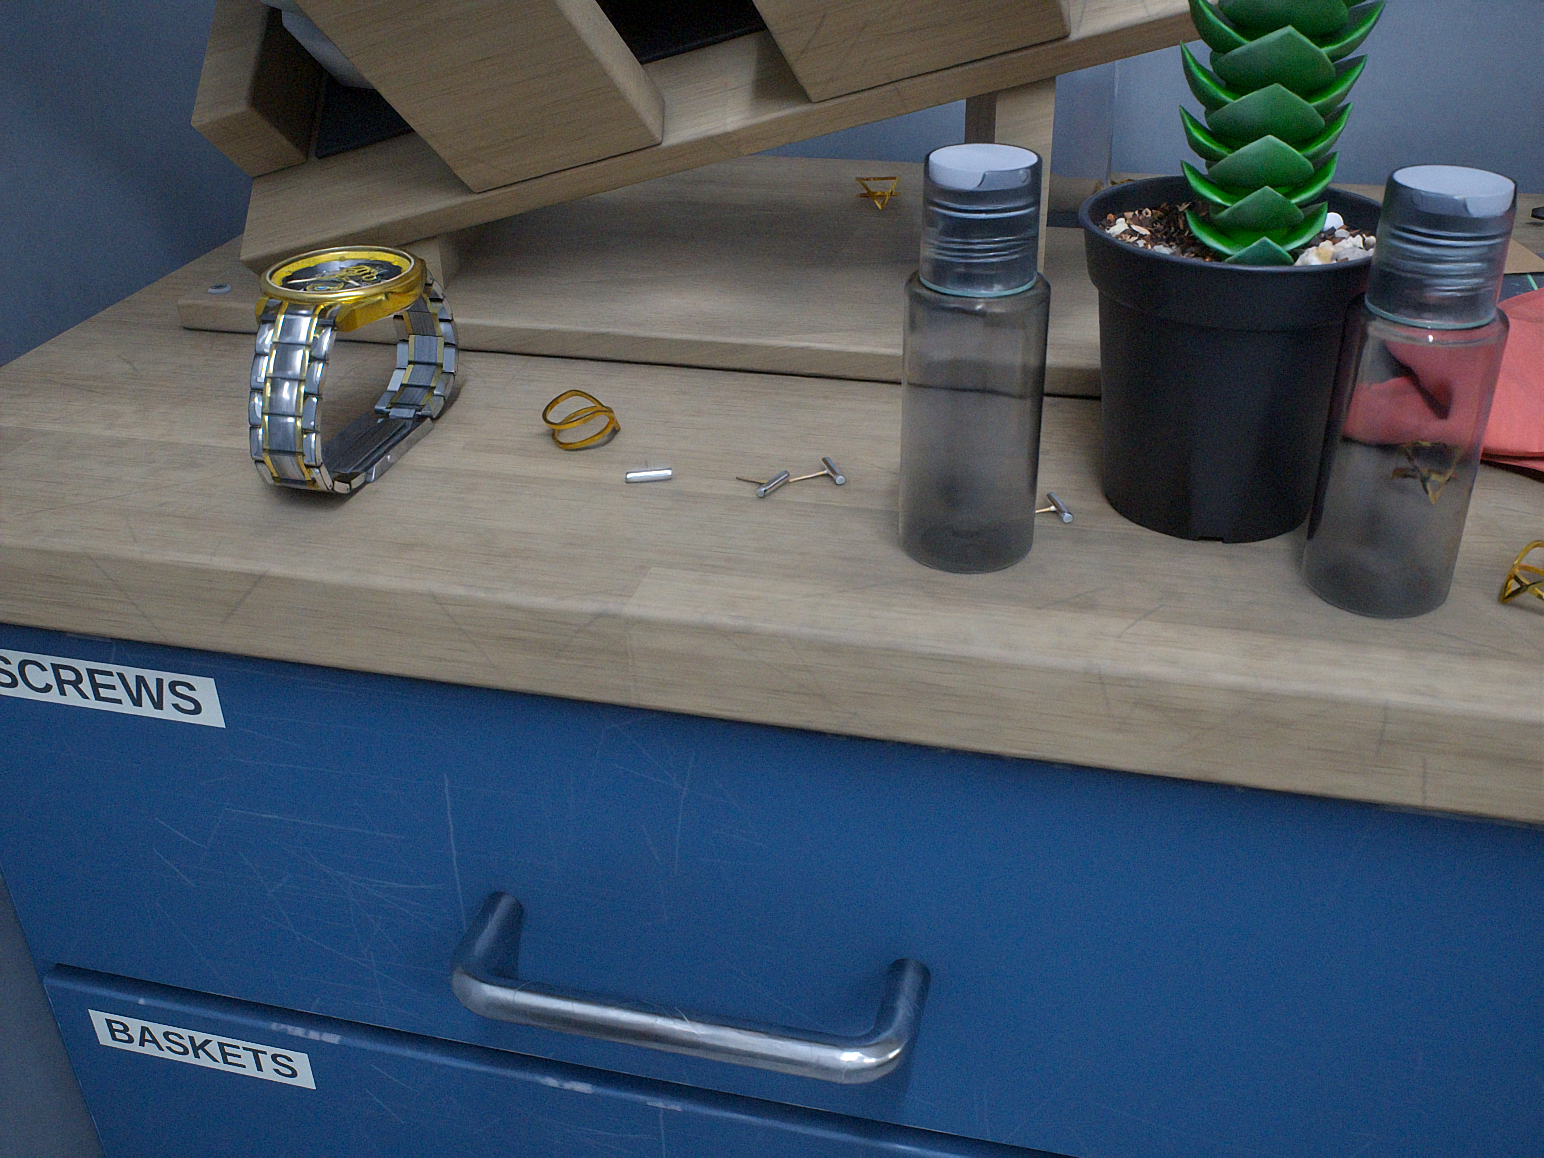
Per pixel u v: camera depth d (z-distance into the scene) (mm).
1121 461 391
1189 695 336
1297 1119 406
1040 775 371
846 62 437
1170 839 371
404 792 428
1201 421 367
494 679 384
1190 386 363
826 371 483
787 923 416
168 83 645
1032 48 431
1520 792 327
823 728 366
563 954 445
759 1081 451
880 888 402
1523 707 320
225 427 462
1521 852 348
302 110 536
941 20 421
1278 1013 389
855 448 439
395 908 453
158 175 645
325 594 384
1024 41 428
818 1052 384
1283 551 381
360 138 525
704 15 482
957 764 376
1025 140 457
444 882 442
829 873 404
